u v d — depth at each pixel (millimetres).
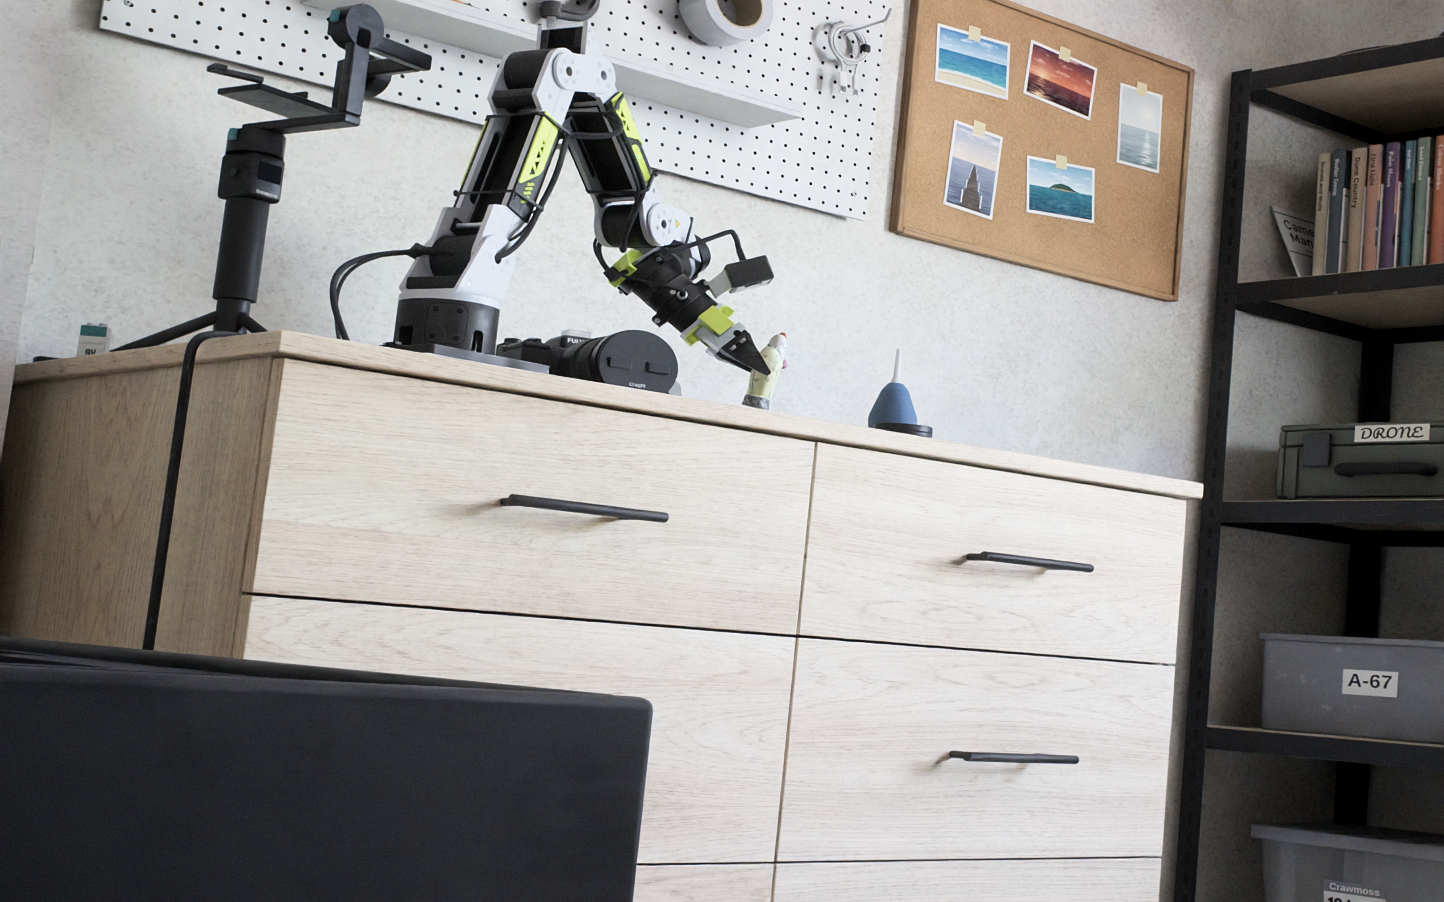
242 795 489
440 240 2024
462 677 1826
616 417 1946
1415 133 3725
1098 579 2375
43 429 2048
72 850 462
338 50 2394
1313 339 3635
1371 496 3225
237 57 2312
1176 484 2453
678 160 2709
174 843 478
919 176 3007
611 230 2277
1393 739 3153
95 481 1944
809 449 2100
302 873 499
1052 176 3191
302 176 2385
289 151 2376
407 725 519
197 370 1834
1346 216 3461
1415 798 3530
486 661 1842
